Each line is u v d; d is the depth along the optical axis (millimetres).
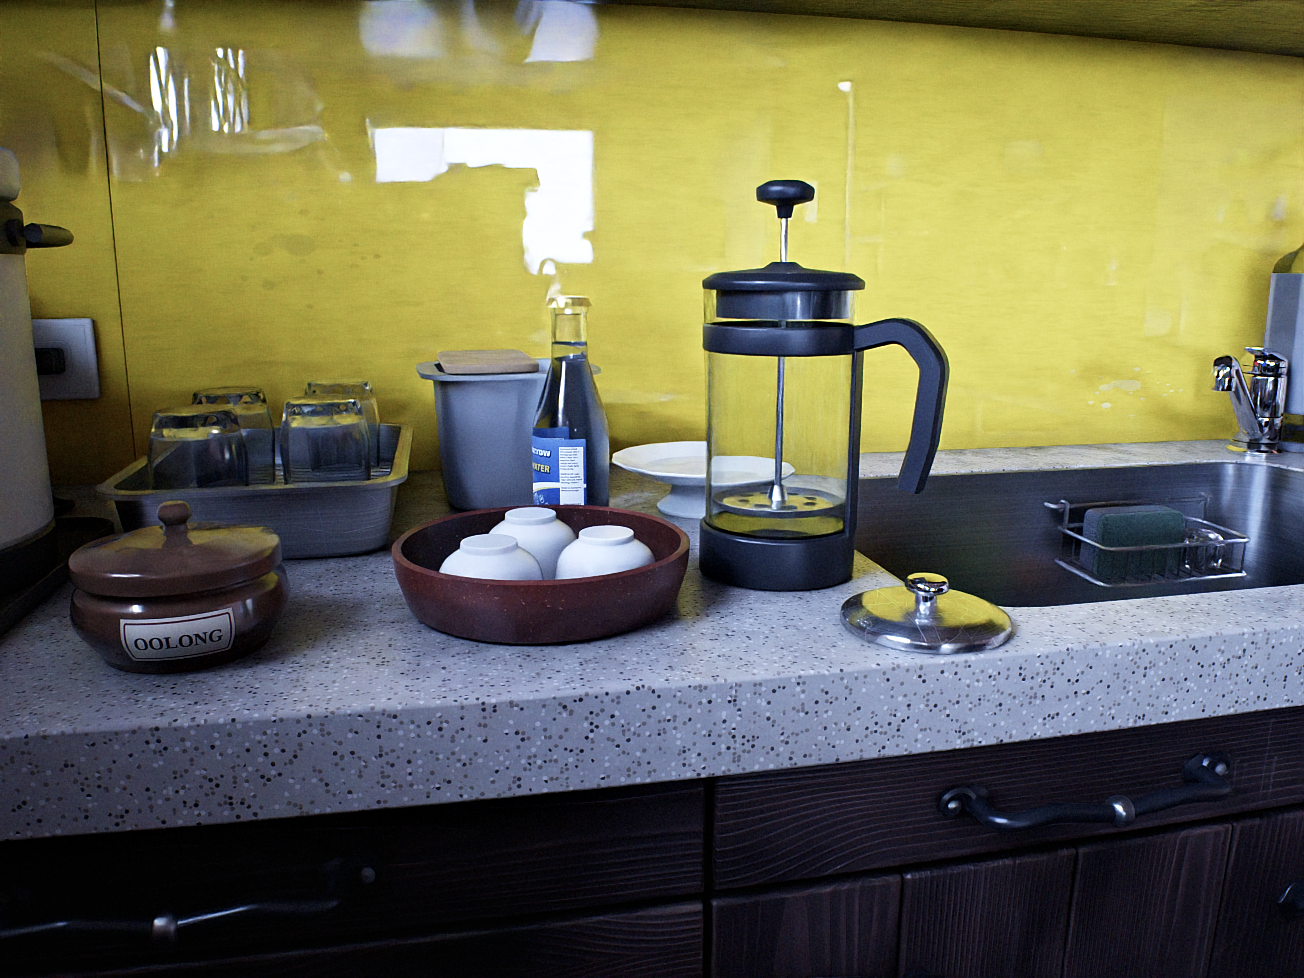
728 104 922
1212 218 1052
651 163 919
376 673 462
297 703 429
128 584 438
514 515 587
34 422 579
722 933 510
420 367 790
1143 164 1022
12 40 789
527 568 522
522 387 753
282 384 892
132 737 407
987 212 997
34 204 819
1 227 538
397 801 437
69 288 838
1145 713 512
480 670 466
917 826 521
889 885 525
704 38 905
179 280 856
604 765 454
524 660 479
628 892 493
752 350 555
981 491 938
